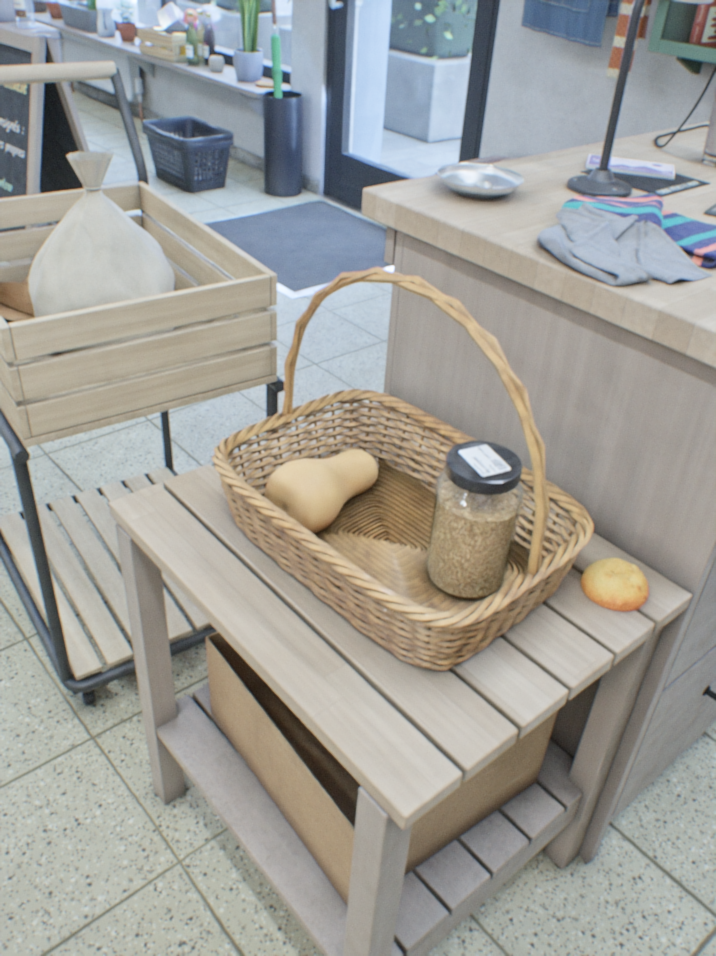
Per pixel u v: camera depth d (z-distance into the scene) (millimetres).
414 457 1134
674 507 977
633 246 1005
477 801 1123
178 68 4404
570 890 1303
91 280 1278
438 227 1095
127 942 1203
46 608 1363
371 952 906
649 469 986
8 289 1466
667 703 1170
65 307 1277
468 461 887
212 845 1331
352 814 1166
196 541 1021
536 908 1277
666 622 975
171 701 1261
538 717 837
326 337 2858
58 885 1265
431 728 812
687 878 1330
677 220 1097
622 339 954
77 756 1451
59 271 1272
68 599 1762
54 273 1274
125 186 1581
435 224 1098
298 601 945
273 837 1135
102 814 1364
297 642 894
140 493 1094
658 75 2655
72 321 1113
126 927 1220
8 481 2088
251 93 3992
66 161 2849
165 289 1352
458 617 801
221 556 1001
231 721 1222
